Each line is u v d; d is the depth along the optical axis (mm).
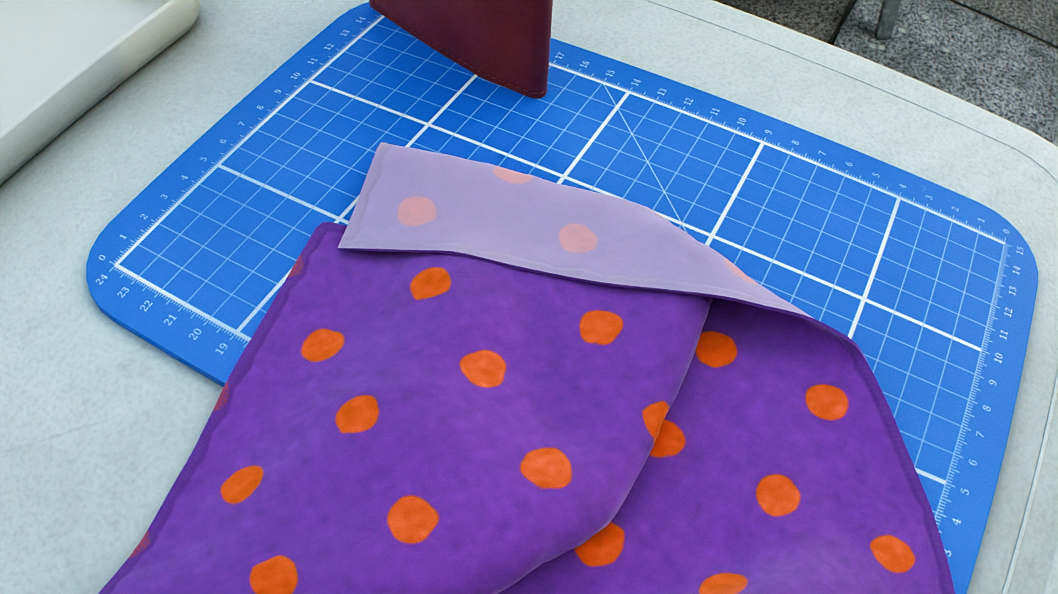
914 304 277
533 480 221
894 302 278
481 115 327
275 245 286
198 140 317
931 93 352
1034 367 266
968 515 230
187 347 261
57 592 213
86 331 267
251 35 362
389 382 239
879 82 355
